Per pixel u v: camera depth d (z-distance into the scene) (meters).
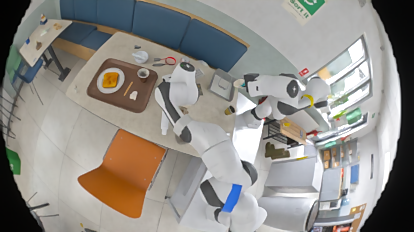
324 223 1.107
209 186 0.350
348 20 0.320
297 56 1.016
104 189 0.449
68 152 0.796
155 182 1.135
